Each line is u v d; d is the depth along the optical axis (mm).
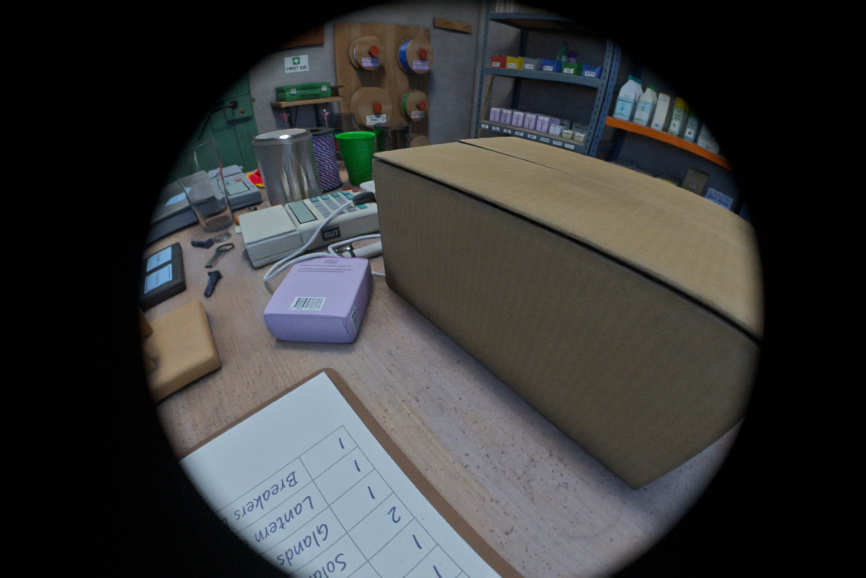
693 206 195
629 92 1195
